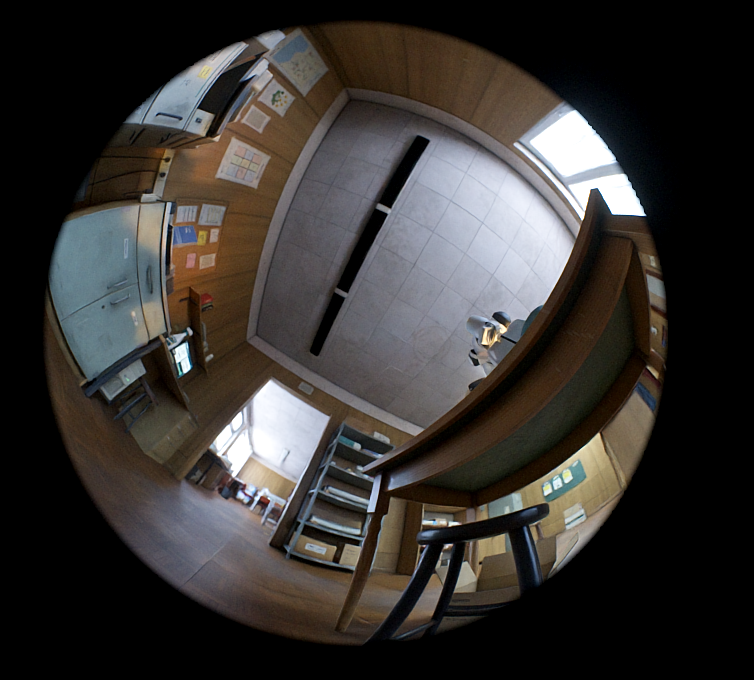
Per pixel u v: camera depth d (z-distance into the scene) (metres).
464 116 0.772
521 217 1.387
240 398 2.179
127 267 0.354
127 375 0.527
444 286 2.125
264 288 2.840
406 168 1.531
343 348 2.919
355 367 3.022
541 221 1.274
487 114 0.545
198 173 0.713
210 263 1.480
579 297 0.181
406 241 2.018
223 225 1.350
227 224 1.406
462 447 0.358
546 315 0.235
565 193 0.688
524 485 0.369
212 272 1.572
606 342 0.166
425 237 1.933
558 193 0.788
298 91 0.640
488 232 1.657
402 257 2.117
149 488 0.266
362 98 1.064
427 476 0.395
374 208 1.928
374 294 2.419
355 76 0.616
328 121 1.322
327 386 3.185
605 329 0.161
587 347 0.143
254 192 1.436
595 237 0.108
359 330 2.708
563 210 0.926
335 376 3.226
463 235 1.783
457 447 0.374
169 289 0.904
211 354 2.064
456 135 1.142
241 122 0.617
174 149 0.334
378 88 0.794
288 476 7.229
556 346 0.226
